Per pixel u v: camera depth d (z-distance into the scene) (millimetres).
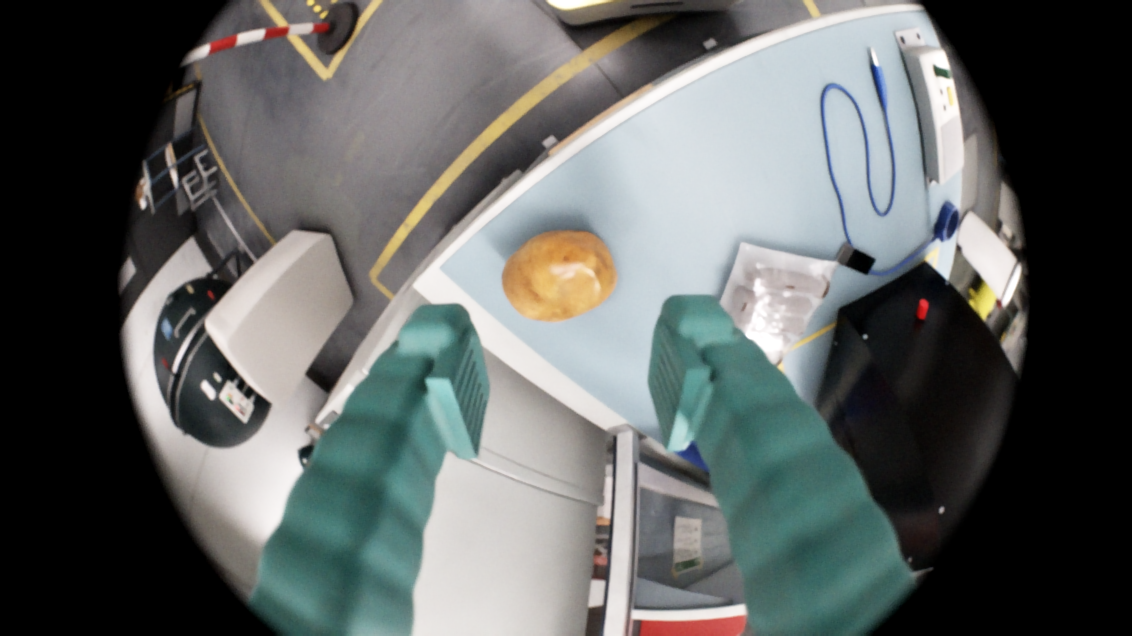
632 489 387
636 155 196
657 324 108
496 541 287
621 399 405
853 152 149
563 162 207
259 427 1157
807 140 158
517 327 325
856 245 205
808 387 371
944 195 117
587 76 733
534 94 783
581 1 400
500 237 252
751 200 203
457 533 256
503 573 258
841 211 188
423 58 681
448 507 271
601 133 191
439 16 576
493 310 311
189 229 1028
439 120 843
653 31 605
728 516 53
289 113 722
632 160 199
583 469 503
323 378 2547
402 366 83
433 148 914
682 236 234
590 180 213
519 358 367
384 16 532
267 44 391
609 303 289
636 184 211
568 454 494
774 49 119
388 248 1226
